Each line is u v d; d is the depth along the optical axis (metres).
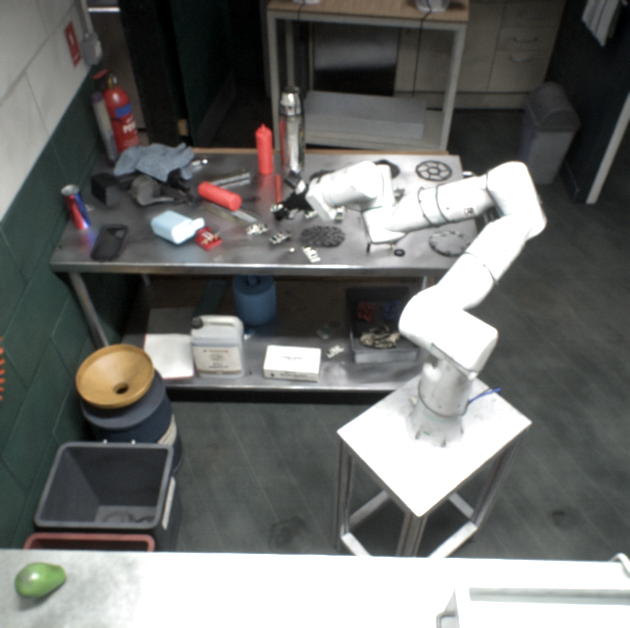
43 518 1.904
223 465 2.446
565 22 3.763
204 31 3.633
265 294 2.568
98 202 2.188
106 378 2.132
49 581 1.206
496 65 4.050
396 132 3.778
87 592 1.242
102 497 2.285
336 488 1.890
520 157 3.759
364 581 1.255
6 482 1.741
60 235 2.068
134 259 1.982
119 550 1.883
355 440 1.647
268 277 2.617
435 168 2.319
